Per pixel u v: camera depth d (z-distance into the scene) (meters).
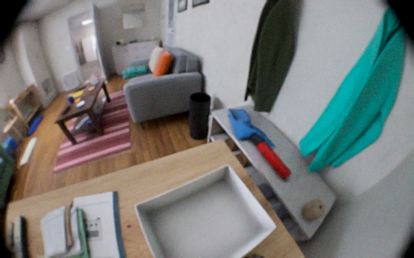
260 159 0.534
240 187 0.248
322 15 0.241
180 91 1.285
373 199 0.190
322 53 0.336
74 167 0.958
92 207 0.204
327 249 0.219
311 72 0.420
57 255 0.087
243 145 0.582
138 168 0.298
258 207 0.211
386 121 0.176
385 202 0.123
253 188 0.293
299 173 0.496
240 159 0.747
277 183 0.458
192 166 0.322
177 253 0.181
